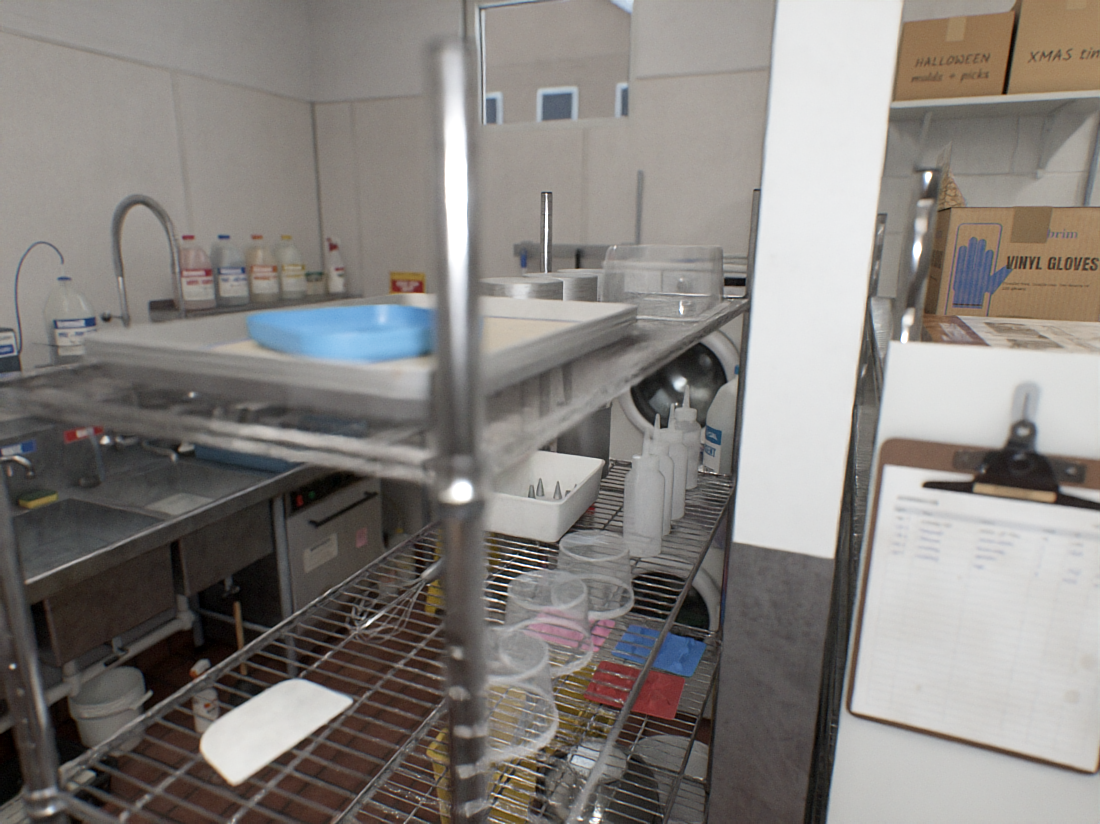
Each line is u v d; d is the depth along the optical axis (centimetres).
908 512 69.3
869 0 60.0
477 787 40.1
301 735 68.5
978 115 240.6
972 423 66.4
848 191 63.9
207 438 43.3
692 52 277.8
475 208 32.5
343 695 75.1
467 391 34.3
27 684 58.1
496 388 52.7
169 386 53.0
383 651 314.2
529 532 112.4
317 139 356.5
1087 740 67.4
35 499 238.1
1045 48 211.8
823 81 62.7
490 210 327.4
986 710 70.6
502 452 38.8
